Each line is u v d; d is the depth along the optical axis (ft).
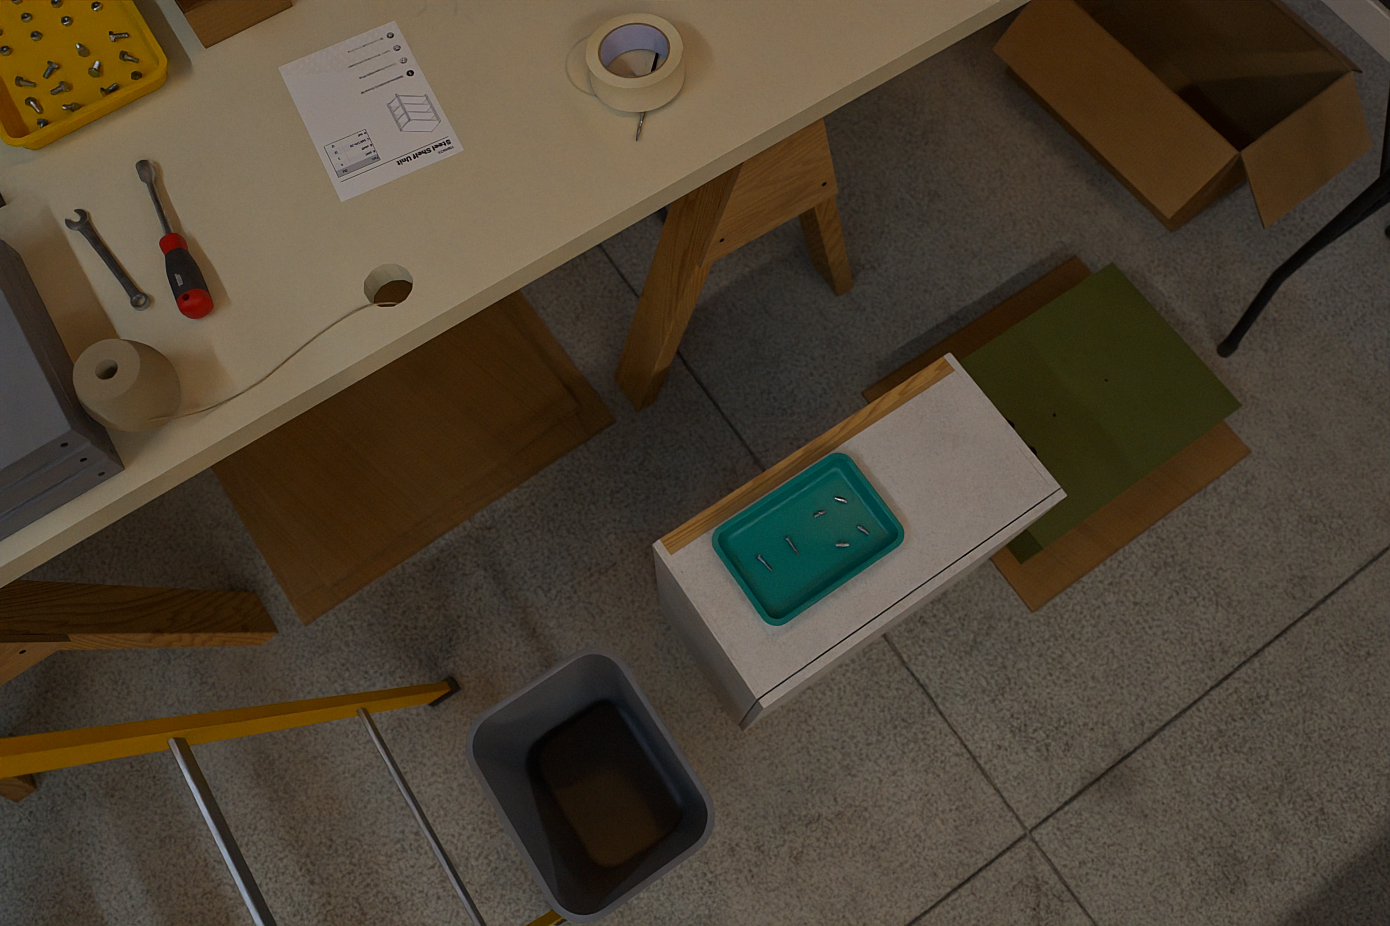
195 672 5.475
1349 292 6.317
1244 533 5.781
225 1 3.626
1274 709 5.449
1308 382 6.104
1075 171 6.599
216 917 5.064
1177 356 5.703
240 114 3.648
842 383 6.077
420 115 3.647
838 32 3.790
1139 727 5.414
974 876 5.166
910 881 5.149
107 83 3.677
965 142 6.668
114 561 5.678
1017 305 6.234
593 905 4.143
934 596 5.317
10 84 3.675
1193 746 5.381
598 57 3.580
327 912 5.078
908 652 5.541
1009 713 5.435
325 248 3.463
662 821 5.227
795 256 6.367
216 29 3.700
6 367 2.984
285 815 5.232
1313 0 7.112
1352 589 5.675
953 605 5.630
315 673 5.479
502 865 5.161
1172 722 5.428
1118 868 5.174
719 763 5.339
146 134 3.618
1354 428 6.005
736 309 6.239
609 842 5.191
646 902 5.108
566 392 5.960
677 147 3.610
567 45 3.760
